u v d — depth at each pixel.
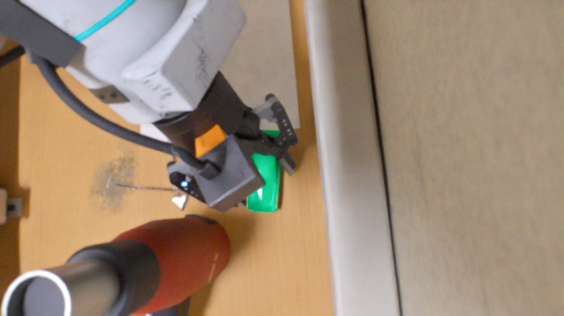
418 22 0.195
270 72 0.427
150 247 0.238
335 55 0.325
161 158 0.420
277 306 0.382
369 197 0.301
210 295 0.389
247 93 0.425
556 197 0.098
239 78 0.429
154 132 0.426
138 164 0.421
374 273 0.290
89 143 0.431
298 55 0.429
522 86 0.108
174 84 0.186
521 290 0.118
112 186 0.419
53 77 0.172
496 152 0.127
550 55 0.095
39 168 0.430
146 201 0.413
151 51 0.192
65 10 0.166
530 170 0.108
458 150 0.159
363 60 0.322
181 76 0.190
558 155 0.095
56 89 0.170
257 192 0.382
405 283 0.276
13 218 0.422
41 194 0.424
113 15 0.176
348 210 0.300
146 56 0.191
